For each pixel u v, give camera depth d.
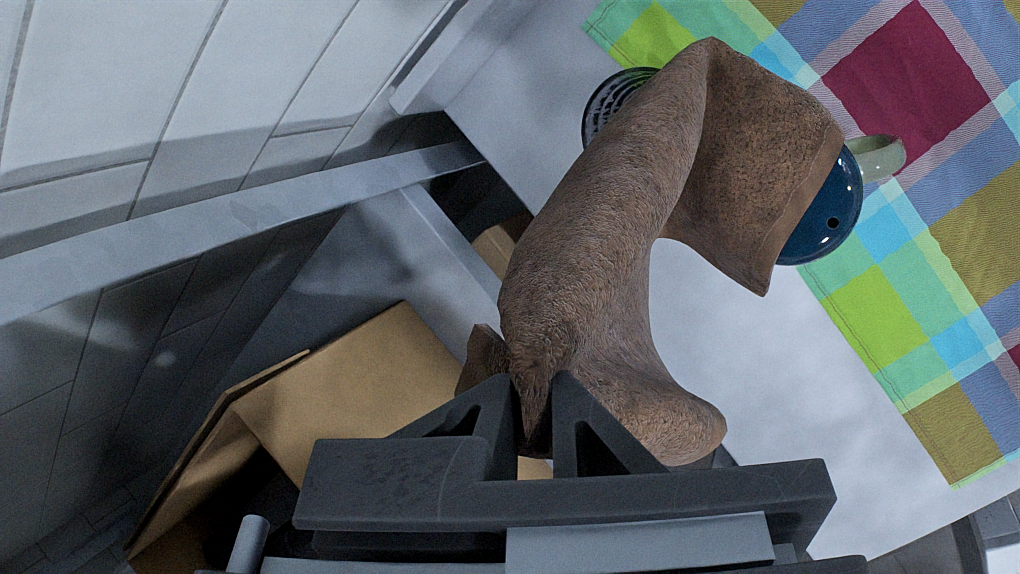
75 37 0.208
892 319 0.409
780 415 0.473
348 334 0.425
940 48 0.338
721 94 0.284
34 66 0.201
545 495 0.087
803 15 0.370
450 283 0.468
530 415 0.134
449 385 0.465
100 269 0.241
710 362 0.484
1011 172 0.341
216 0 0.256
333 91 0.419
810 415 0.462
